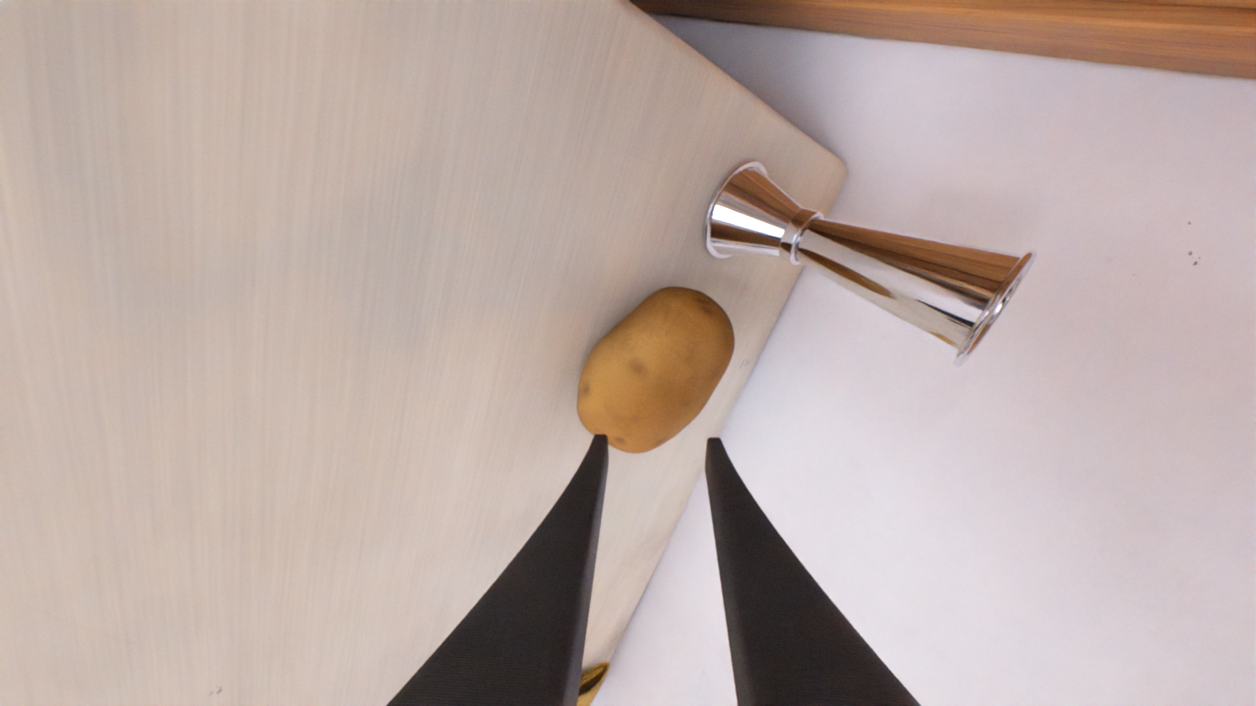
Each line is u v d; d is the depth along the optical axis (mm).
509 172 115
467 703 63
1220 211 174
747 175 177
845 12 226
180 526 103
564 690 67
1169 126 181
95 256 74
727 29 301
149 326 83
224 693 134
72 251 72
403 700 64
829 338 270
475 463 159
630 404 150
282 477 114
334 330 105
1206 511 180
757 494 306
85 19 63
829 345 270
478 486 166
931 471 240
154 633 111
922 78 233
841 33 257
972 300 128
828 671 67
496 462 167
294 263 93
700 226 181
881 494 256
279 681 147
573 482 107
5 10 58
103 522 93
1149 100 184
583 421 161
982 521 227
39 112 64
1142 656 194
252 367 97
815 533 282
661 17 334
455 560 179
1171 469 186
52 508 86
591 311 162
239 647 130
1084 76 196
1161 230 184
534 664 68
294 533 124
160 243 78
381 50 86
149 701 119
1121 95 189
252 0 72
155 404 89
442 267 116
